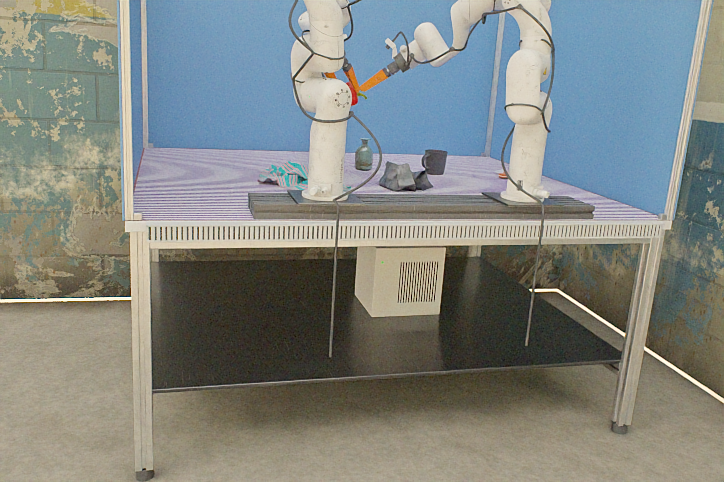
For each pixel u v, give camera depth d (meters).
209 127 2.923
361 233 1.802
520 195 1.985
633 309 2.186
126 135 1.620
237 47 2.870
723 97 2.547
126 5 1.544
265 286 2.730
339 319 2.437
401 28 3.030
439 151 2.691
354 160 2.887
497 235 1.910
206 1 2.792
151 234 1.661
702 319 2.651
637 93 2.242
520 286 2.938
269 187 2.192
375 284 2.449
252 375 1.973
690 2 2.011
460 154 3.258
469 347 2.268
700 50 1.965
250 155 2.838
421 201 1.929
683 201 2.754
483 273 3.088
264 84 2.937
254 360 2.070
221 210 1.837
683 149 2.034
